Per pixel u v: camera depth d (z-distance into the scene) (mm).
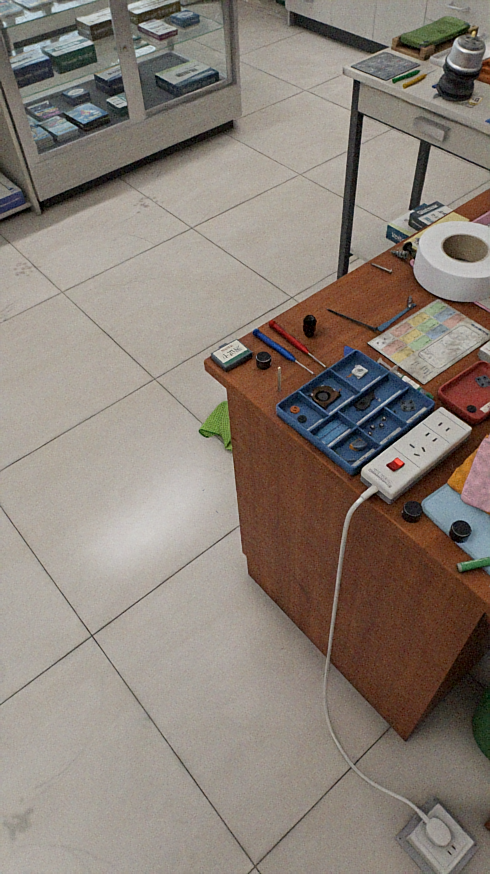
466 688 1408
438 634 956
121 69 2533
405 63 1703
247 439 1132
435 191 2679
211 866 1218
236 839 1246
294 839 1241
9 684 1450
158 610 1549
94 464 1837
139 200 2720
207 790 1300
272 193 2716
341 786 1296
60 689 1439
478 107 1533
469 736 1346
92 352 2134
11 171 2634
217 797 1292
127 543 1669
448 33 1737
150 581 1598
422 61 1712
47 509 1746
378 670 1239
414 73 1649
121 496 1764
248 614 1534
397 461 837
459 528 786
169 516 1717
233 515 1711
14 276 2415
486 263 1059
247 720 1382
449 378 975
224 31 2757
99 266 2435
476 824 1246
